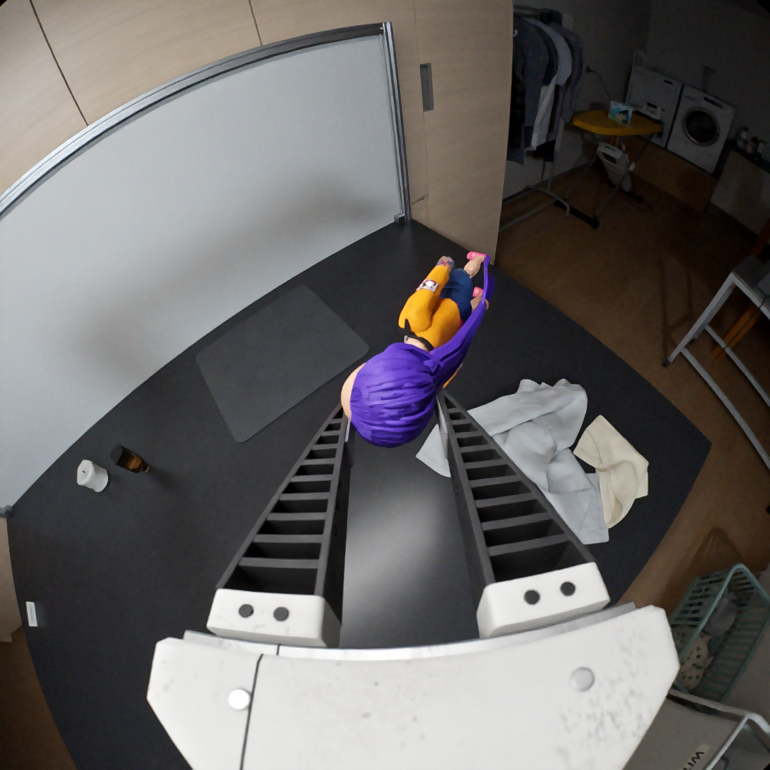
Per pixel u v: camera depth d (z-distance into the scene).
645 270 2.019
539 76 1.105
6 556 0.825
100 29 0.279
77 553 0.633
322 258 1.065
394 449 0.709
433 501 0.643
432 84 0.861
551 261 2.131
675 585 1.027
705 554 1.053
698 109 1.710
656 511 0.550
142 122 0.468
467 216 1.467
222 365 0.884
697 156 2.098
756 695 0.386
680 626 0.826
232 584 0.085
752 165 1.630
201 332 0.948
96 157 0.450
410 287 0.950
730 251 2.098
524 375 0.761
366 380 0.142
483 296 0.258
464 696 0.052
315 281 1.016
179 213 0.674
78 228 0.519
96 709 0.405
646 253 2.118
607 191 2.646
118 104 0.435
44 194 0.413
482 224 1.578
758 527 1.016
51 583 0.583
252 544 0.097
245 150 0.669
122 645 0.510
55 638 0.497
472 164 1.244
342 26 0.580
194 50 0.449
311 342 0.882
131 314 0.751
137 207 0.592
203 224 0.737
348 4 0.532
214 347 0.925
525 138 1.510
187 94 0.485
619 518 0.542
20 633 1.084
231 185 0.713
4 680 0.846
